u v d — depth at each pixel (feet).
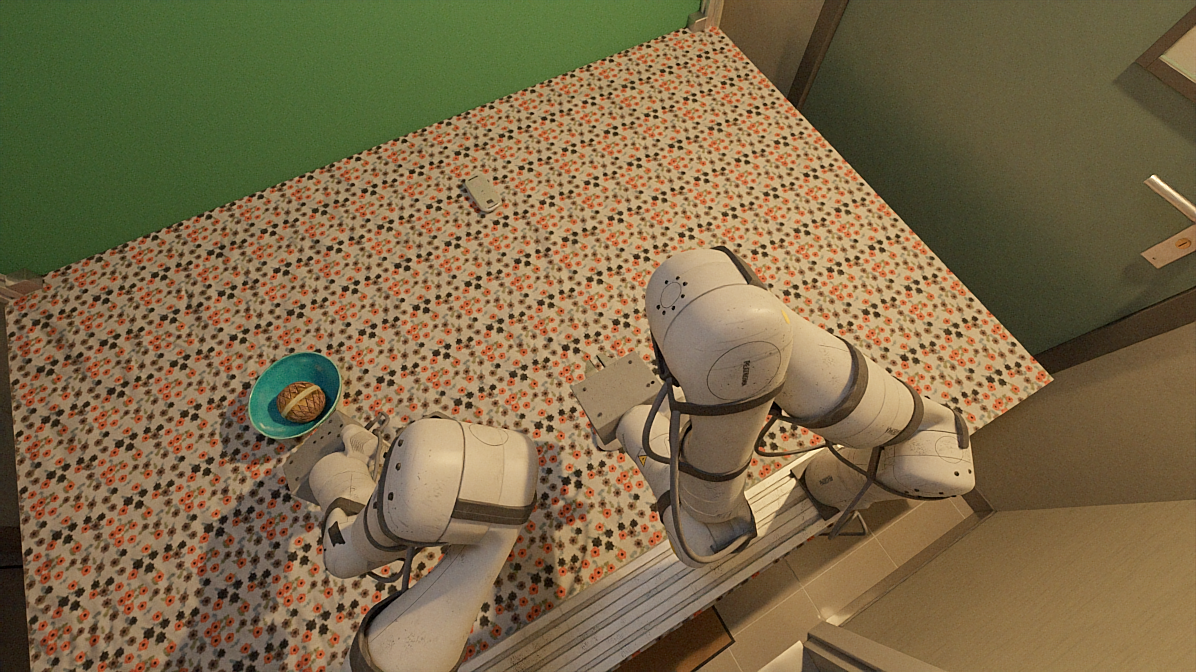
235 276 3.507
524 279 3.495
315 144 3.718
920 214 4.104
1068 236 3.188
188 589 2.719
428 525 1.061
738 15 4.834
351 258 3.565
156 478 2.955
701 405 1.107
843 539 5.060
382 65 3.482
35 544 2.811
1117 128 2.715
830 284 3.477
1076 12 2.639
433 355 3.267
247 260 3.559
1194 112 2.426
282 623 2.654
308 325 3.354
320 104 3.492
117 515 2.872
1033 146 3.123
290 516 2.869
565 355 3.266
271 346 3.293
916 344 3.295
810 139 4.011
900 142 3.951
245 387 3.180
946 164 3.694
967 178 3.602
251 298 3.437
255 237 3.638
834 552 5.011
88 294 3.450
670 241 3.621
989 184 3.481
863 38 3.810
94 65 2.712
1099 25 2.583
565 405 3.131
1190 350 2.866
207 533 2.833
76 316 3.382
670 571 2.633
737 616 4.786
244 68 3.078
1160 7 2.362
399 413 3.111
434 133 4.040
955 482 1.756
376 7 3.163
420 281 3.489
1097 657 2.480
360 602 2.693
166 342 3.305
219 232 3.656
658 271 1.188
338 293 3.452
